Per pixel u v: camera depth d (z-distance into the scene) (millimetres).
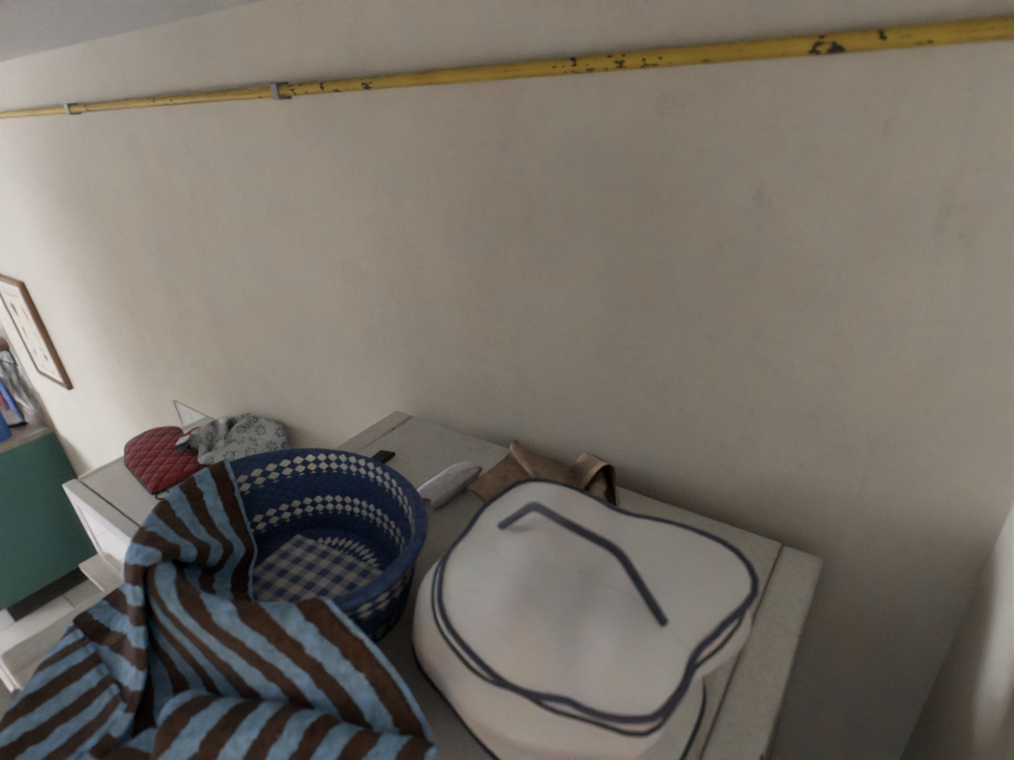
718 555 454
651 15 561
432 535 734
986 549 585
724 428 701
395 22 734
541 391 852
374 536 718
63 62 1278
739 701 516
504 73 653
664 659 391
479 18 665
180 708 482
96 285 1727
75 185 1514
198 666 537
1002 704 436
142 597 533
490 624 434
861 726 767
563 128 661
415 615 532
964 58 447
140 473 1279
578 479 765
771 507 709
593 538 415
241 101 976
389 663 493
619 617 408
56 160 1519
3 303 2363
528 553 472
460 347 914
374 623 554
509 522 491
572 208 697
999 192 467
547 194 709
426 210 836
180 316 1473
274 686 506
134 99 1141
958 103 459
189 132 1105
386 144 828
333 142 889
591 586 440
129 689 526
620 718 374
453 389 967
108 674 556
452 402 982
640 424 772
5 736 507
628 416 778
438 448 912
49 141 1495
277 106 929
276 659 496
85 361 2110
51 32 1022
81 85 1274
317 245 1019
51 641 622
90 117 1311
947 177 482
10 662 601
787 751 865
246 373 1390
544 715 403
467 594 464
